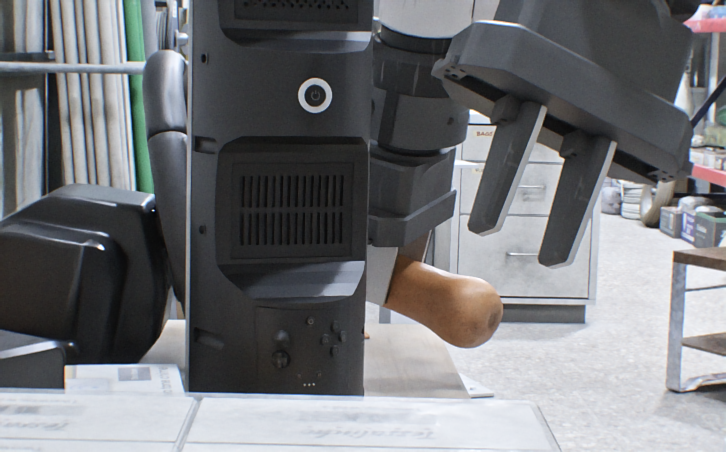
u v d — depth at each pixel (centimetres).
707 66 885.4
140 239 108.9
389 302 113.4
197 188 95.9
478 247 529.5
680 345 429.8
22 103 256.3
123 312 109.0
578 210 62.5
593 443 375.0
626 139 63.0
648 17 63.7
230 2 92.9
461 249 529.3
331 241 97.8
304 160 95.8
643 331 526.7
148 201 112.8
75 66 215.2
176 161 100.7
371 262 111.9
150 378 89.0
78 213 108.5
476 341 110.4
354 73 92.9
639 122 62.6
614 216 889.1
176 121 102.3
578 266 532.3
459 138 108.0
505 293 532.4
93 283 103.6
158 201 100.8
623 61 63.1
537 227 529.5
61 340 102.7
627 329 529.6
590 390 433.2
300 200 96.3
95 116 220.2
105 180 221.6
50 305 103.1
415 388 110.7
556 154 526.0
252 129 91.7
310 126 90.7
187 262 97.9
